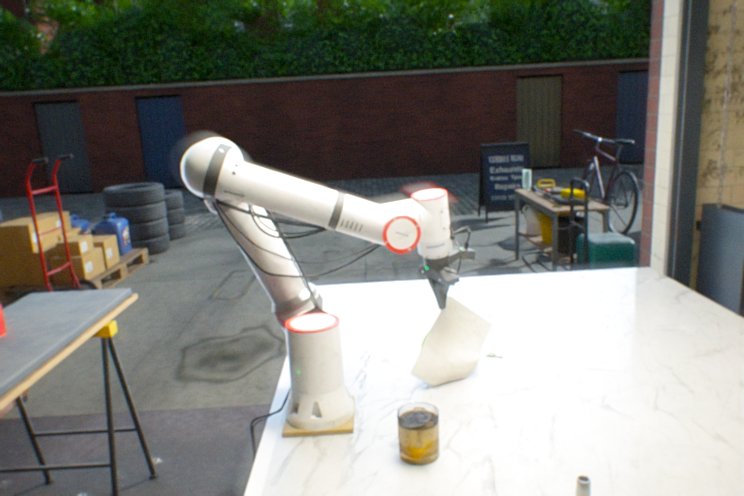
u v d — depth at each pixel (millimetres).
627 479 1047
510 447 1163
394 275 4975
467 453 1150
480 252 5599
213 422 2734
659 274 2228
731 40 2206
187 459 2448
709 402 1291
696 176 2344
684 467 1072
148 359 3498
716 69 2338
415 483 1067
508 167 6935
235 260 5798
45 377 3323
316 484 1079
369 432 1244
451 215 7565
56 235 5019
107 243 5149
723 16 2294
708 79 2346
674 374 1428
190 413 2829
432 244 1348
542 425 1235
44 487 2309
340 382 1265
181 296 4711
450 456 1143
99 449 2558
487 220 6895
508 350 1618
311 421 1234
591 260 3667
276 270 1321
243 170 1142
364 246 6100
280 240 1337
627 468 1078
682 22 2269
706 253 2382
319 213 1178
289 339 1233
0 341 1758
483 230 6564
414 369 1413
